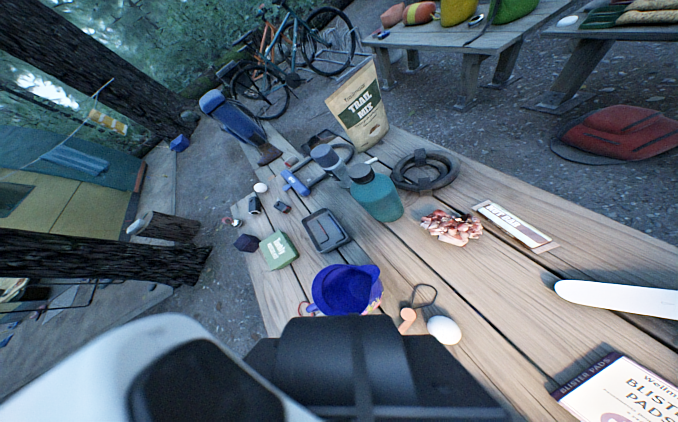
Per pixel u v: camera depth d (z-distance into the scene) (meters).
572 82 0.981
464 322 0.290
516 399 0.236
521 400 0.234
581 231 0.283
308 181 0.598
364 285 0.374
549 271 0.287
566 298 0.245
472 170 0.395
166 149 4.341
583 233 0.281
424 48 1.237
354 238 0.436
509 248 0.309
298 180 0.578
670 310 0.201
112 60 4.036
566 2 0.892
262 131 1.499
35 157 2.830
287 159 1.169
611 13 0.645
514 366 0.249
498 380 0.250
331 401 0.063
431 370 0.078
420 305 0.324
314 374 0.069
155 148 4.868
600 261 0.261
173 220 1.947
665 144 0.763
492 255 0.314
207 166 2.890
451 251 0.342
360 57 2.460
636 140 0.798
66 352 2.081
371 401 0.058
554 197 0.316
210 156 3.025
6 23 2.336
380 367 0.068
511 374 0.247
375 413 0.060
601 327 0.235
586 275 0.260
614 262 0.255
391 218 0.393
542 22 0.916
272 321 0.424
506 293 0.286
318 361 0.072
